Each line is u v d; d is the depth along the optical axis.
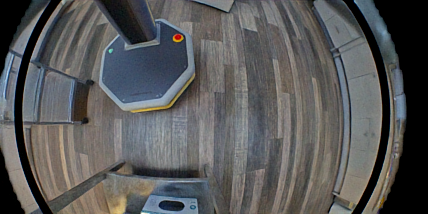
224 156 0.686
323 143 0.822
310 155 0.785
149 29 0.340
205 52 0.717
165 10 0.707
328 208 0.835
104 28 0.634
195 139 0.672
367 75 0.466
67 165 0.521
